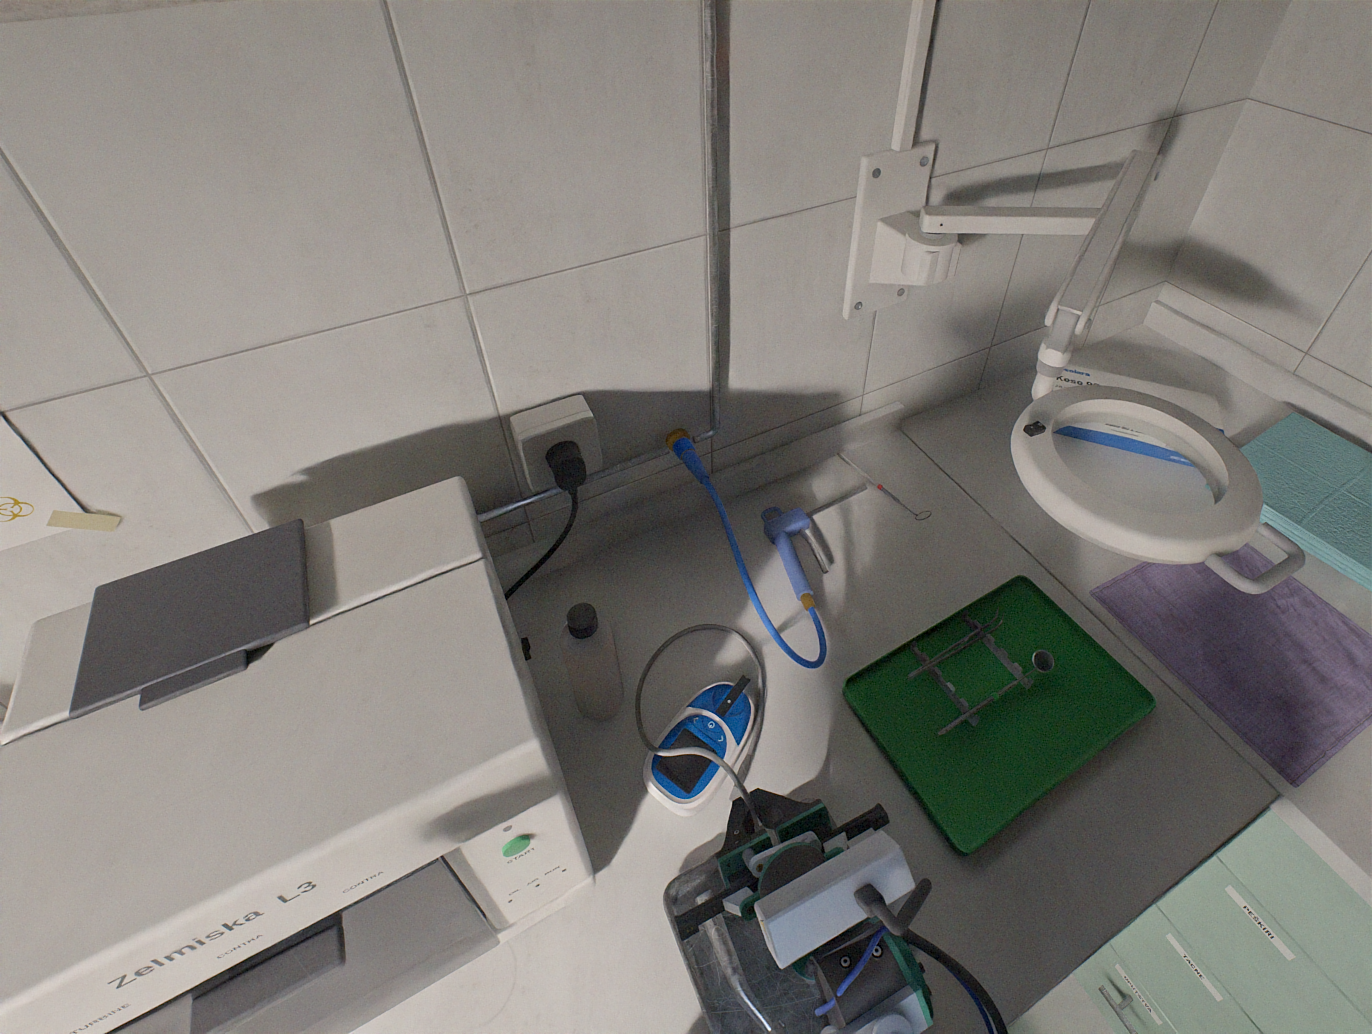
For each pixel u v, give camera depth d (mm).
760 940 603
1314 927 752
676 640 825
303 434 654
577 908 624
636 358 793
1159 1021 1025
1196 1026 959
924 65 732
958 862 650
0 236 471
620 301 739
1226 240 1166
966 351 1102
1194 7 906
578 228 669
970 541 935
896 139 781
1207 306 1226
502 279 662
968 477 1024
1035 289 1096
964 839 661
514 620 847
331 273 586
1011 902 626
